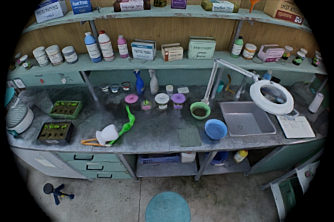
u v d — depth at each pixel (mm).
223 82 1204
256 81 638
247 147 899
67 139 896
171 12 714
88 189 1469
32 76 934
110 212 1332
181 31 1009
